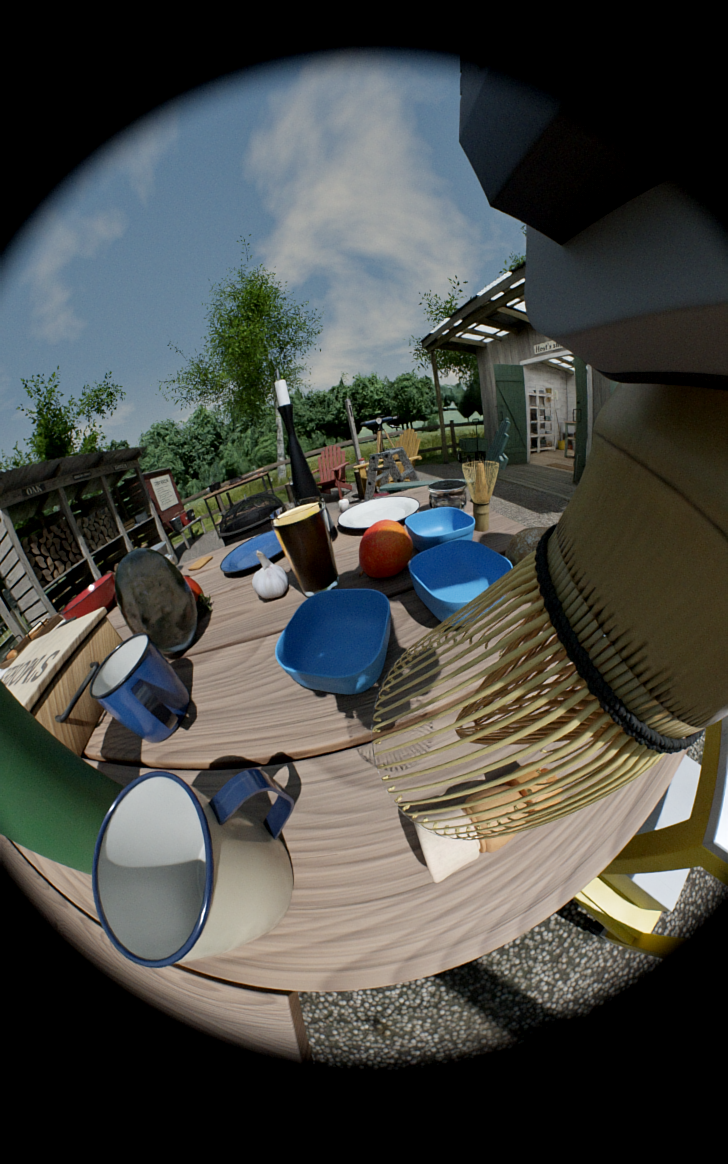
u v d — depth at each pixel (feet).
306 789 0.376
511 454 13.861
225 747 0.462
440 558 0.908
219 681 0.671
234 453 107.291
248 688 0.640
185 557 11.296
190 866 0.169
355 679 0.489
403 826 0.294
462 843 0.199
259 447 93.358
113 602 1.461
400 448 7.357
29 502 2.482
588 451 9.101
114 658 0.466
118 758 0.356
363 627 0.775
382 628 0.738
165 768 0.408
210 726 0.516
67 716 0.290
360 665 0.651
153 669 0.469
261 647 0.801
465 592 0.823
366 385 111.817
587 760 0.276
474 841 0.198
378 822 0.307
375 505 1.958
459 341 12.753
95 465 5.148
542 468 12.378
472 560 0.892
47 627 1.154
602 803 0.193
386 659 0.674
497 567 0.768
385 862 0.238
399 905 0.166
